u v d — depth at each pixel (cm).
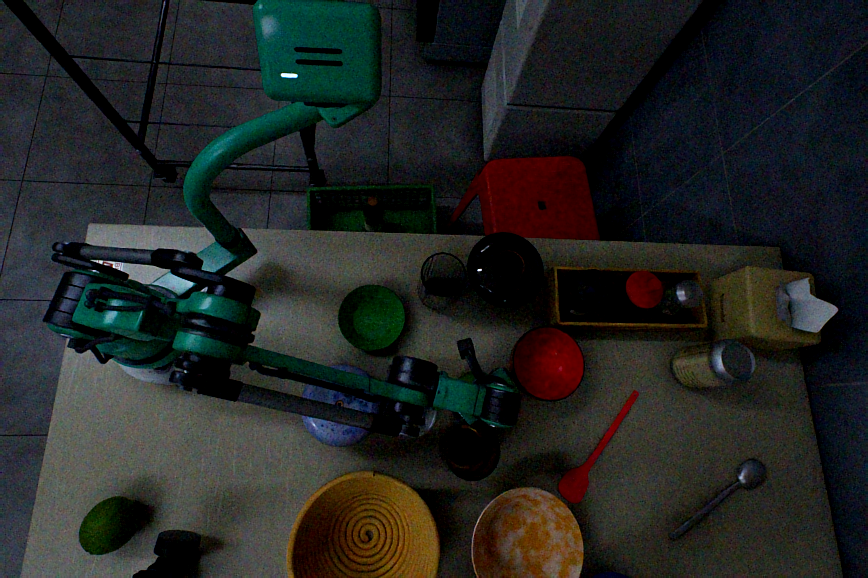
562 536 63.8
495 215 110.2
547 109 133.0
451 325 73.1
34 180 148.4
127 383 66.9
